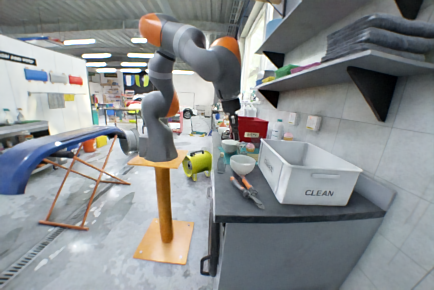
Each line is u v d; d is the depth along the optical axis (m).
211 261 0.652
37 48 2.039
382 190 0.461
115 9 3.529
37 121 1.901
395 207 0.424
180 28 0.507
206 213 1.617
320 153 0.646
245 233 0.446
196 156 2.265
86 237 1.167
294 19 0.752
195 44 0.475
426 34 0.327
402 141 0.419
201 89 12.522
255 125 1.229
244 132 1.240
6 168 0.791
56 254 0.974
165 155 0.928
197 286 0.913
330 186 0.454
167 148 0.942
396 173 0.432
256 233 0.448
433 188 0.335
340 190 0.456
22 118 1.857
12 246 0.966
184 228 1.380
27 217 1.247
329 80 0.678
